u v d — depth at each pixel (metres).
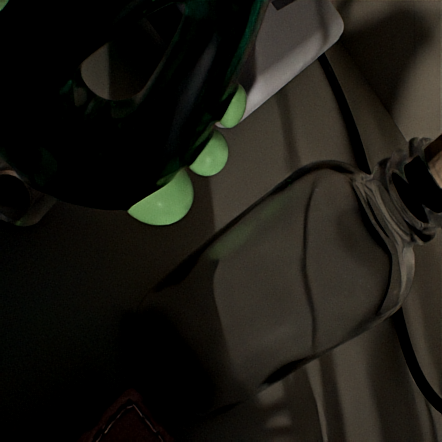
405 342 0.296
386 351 0.292
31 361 0.176
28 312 0.182
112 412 0.169
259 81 0.258
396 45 0.391
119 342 0.199
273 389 0.235
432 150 0.155
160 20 0.255
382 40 0.393
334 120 0.353
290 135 0.316
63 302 0.191
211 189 0.259
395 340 0.301
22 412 0.168
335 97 0.365
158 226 0.231
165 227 0.233
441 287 0.354
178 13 0.251
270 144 0.301
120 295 0.207
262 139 0.298
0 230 0.187
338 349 0.270
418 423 0.285
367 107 0.388
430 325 0.328
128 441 0.169
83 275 0.200
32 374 0.175
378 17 0.390
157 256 0.224
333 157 0.335
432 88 0.389
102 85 0.242
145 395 0.197
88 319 0.195
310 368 0.253
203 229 0.246
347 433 0.251
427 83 0.390
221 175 0.267
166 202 0.181
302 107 0.336
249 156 0.286
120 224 0.219
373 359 0.283
